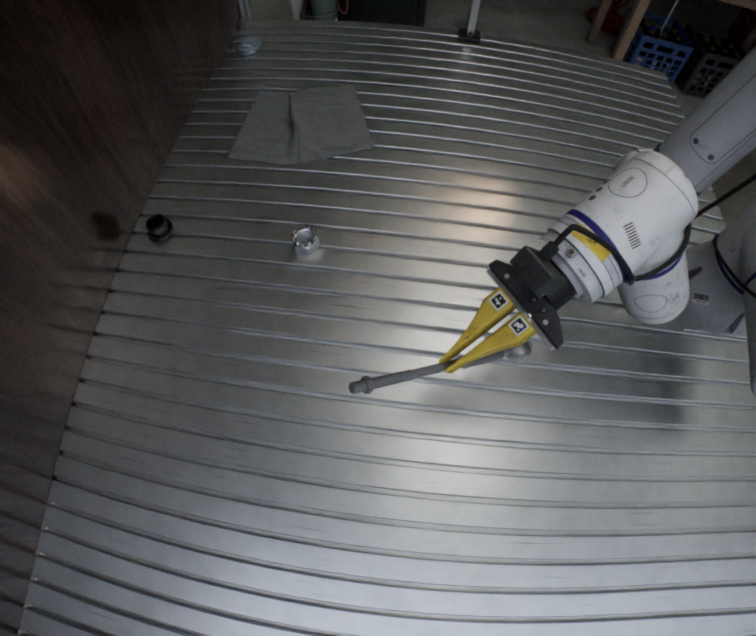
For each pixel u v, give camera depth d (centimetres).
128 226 80.8
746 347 72.1
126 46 67.0
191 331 73.6
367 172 88.1
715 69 209.1
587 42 246.9
